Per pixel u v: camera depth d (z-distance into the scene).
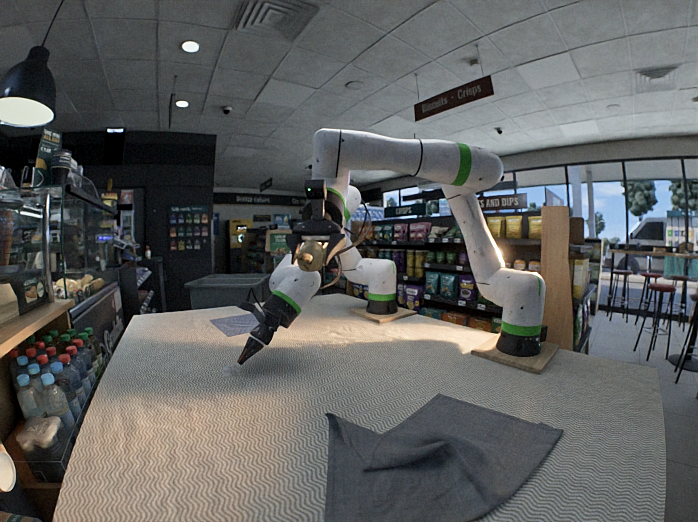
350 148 0.628
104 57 1.465
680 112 1.425
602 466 0.243
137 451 0.331
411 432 0.434
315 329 1.103
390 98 3.000
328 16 1.596
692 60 0.707
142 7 1.105
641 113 1.878
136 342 0.826
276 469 0.357
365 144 0.628
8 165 1.955
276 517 0.261
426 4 1.398
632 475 0.194
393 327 1.115
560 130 3.125
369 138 0.632
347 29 1.760
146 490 0.256
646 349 1.748
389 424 0.484
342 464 0.375
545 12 1.152
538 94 2.347
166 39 1.543
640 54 1.060
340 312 1.372
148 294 2.509
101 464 0.270
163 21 1.322
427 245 2.274
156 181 3.454
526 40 1.541
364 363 0.780
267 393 0.601
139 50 1.563
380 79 2.568
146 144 3.273
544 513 0.209
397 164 0.661
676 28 0.573
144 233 3.425
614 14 0.846
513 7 1.220
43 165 0.710
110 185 2.195
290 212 9.450
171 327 1.037
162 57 1.764
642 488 0.161
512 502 0.247
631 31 0.897
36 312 0.506
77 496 0.189
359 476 0.346
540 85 2.150
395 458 0.363
